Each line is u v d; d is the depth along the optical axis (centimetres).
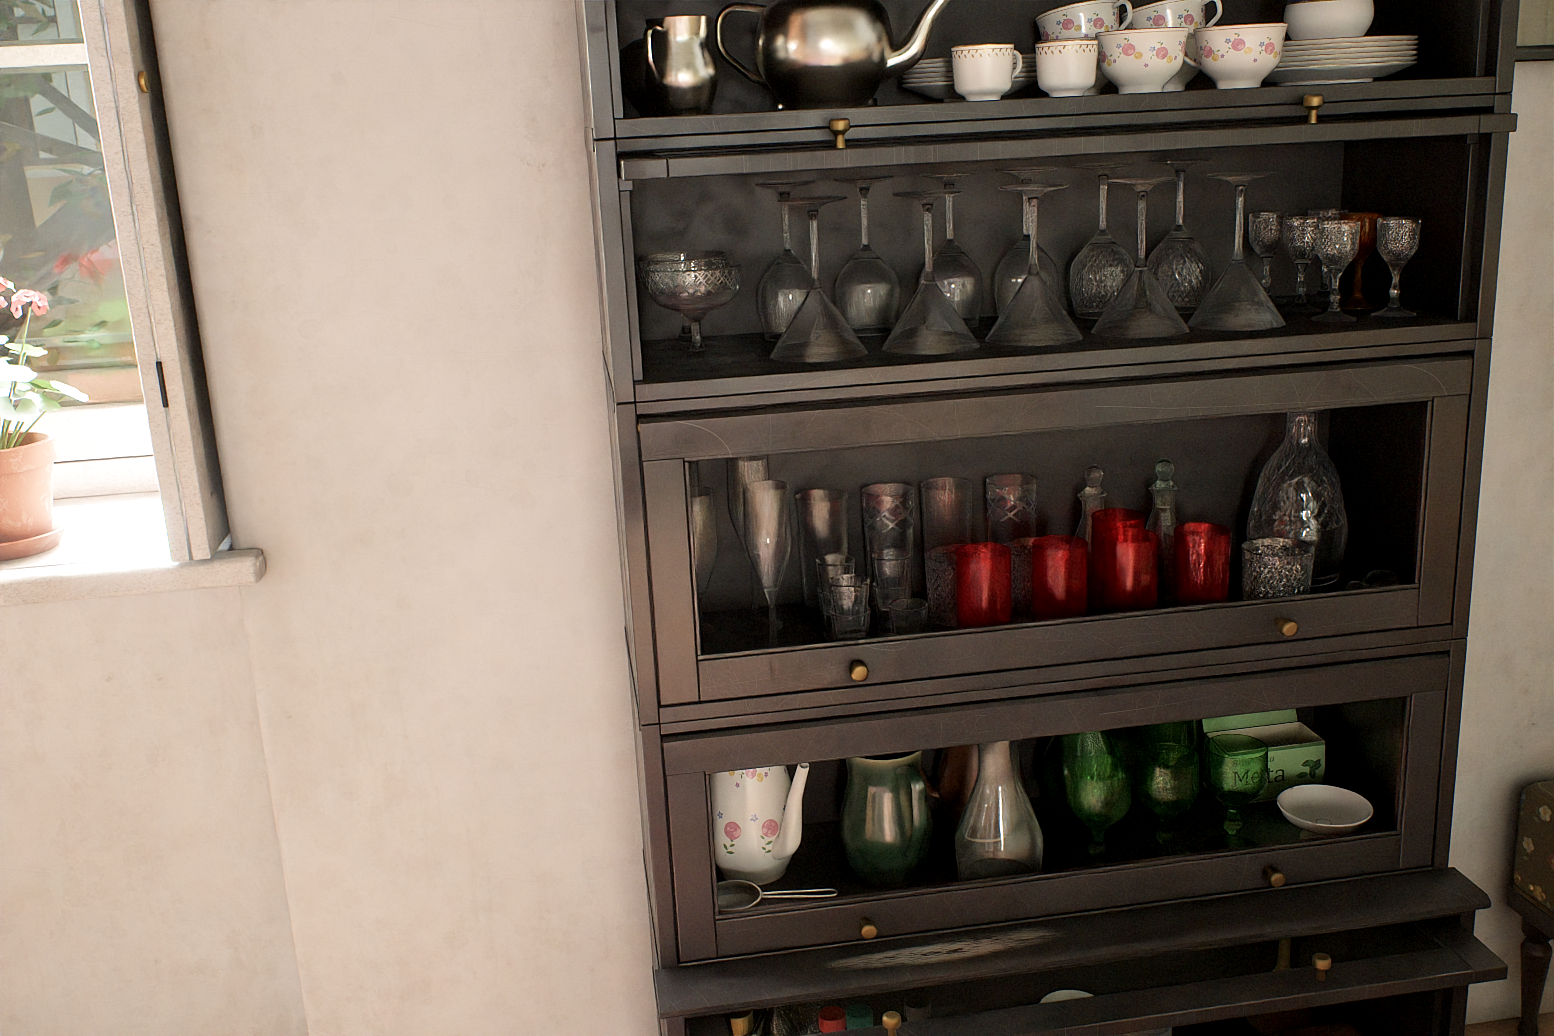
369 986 187.0
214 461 172.0
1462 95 150.4
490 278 166.3
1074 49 142.7
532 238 165.9
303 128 159.2
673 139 136.1
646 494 144.5
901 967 156.4
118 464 197.8
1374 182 170.1
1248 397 151.5
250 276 162.4
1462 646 163.2
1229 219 176.1
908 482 178.6
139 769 193.5
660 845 154.6
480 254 165.5
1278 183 175.8
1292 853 166.9
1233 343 149.7
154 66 160.3
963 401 146.9
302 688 175.5
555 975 190.6
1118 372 148.6
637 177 132.3
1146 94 141.7
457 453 171.0
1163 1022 152.1
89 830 194.6
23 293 170.0
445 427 170.0
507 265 166.3
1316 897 165.8
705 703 151.3
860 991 154.5
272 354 164.9
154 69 160.2
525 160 163.6
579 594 177.6
